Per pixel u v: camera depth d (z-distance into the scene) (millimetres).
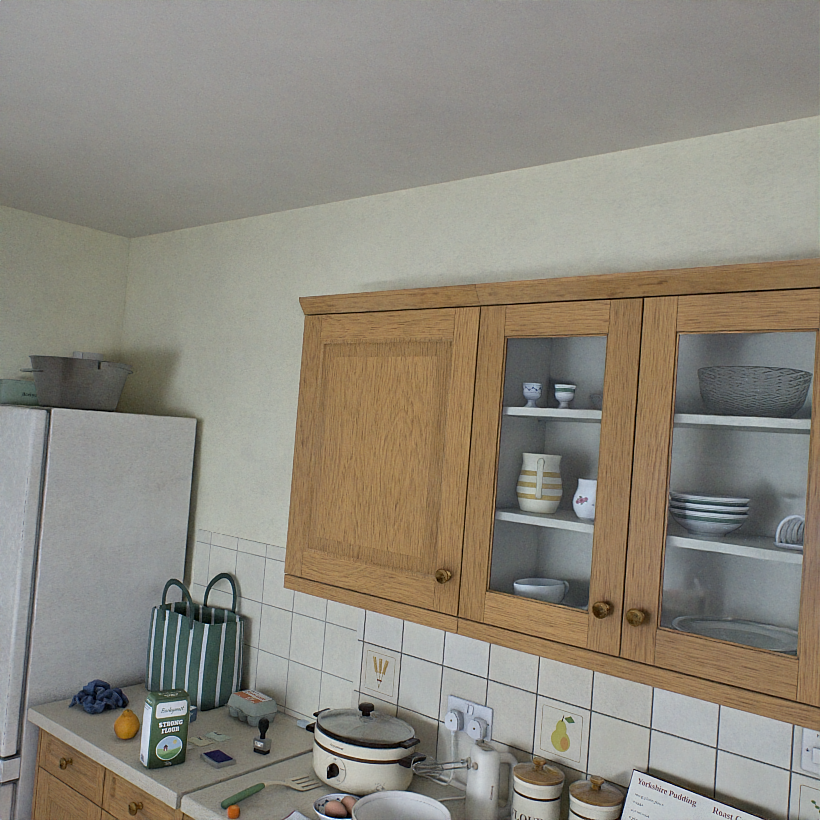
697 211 1908
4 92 1969
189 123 2082
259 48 1637
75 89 1917
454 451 1906
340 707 2505
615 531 1635
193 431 3013
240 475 2909
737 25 1414
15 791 2570
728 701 1473
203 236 3158
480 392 1871
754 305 1493
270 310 2870
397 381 2037
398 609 1982
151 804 2176
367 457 2083
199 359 3117
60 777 2471
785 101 1696
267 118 2008
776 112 1753
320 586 2158
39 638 2597
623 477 1632
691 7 1368
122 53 1707
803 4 1334
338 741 2104
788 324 1453
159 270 3337
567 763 2006
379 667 2416
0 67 1824
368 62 1662
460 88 1752
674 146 1956
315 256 2740
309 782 2149
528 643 1745
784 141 1793
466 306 1923
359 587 2067
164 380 3257
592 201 2086
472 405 1883
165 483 2930
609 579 1635
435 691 2279
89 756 2302
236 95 1881
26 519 2553
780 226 1786
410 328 2021
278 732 2493
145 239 3422
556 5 1393
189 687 2650
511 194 2248
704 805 1709
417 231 2458
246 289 2964
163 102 1956
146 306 3380
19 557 2546
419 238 2451
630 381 1637
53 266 3246
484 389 1864
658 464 1588
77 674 2700
